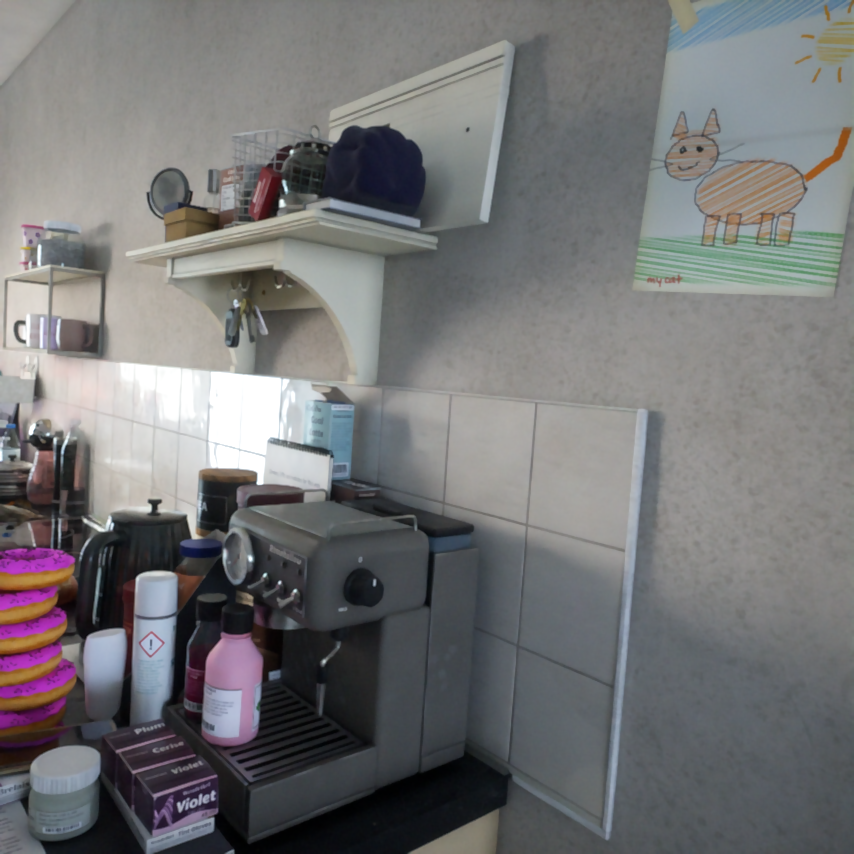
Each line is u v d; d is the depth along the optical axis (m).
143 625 0.916
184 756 0.753
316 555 0.784
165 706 0.935
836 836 0.649
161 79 1.848
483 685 0.969
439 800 0.865
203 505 1.287
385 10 1.153
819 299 0.664
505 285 0.955
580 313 0.864
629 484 0.803
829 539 0.656
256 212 1.038
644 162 0.801
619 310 0.823
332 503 1.001
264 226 1.014
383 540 0.837
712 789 0.737
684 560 0.761
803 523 0.673
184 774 0.721
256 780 0.767
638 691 0.801
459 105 0.989
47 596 0.866
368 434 1.165
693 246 0.756
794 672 0.678
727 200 0.729
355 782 0.834
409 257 1.103
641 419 0.791
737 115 0.722
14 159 3.056
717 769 0.733
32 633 0.849
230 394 1.530
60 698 0.887
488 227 0.979
